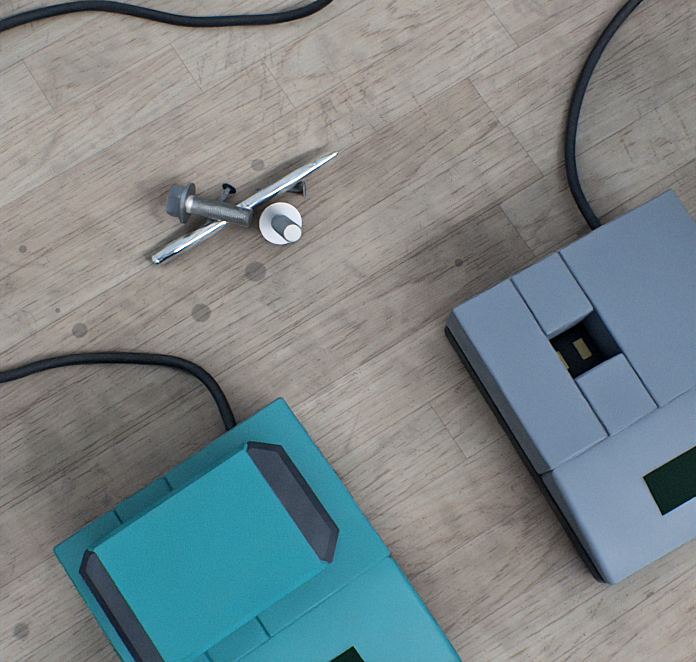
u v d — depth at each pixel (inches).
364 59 28.03
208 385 25.64
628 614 25.04
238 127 27.61
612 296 24.16
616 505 23.68
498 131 27.61
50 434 25.91
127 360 26.05
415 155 27.46
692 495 23.92
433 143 27.53
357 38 28.15
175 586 20.77
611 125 27.65
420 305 26.62
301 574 20.83
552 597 25.12
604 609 25.07
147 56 28.03
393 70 27.96
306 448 23.41
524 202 27.20
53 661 24.79
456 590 25.15
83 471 25.72
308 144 27.52
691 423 23.82
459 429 25.96
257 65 27.98
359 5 28.36
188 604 20.70
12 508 25.53
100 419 25.99
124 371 26.24
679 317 24.06
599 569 23.92
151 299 26.63
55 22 28.23
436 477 25.71
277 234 26.50
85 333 26.44
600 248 24.40
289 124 27.63
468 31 28.20
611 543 23.73
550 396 23.67
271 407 23.60
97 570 20.85
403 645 23.15
